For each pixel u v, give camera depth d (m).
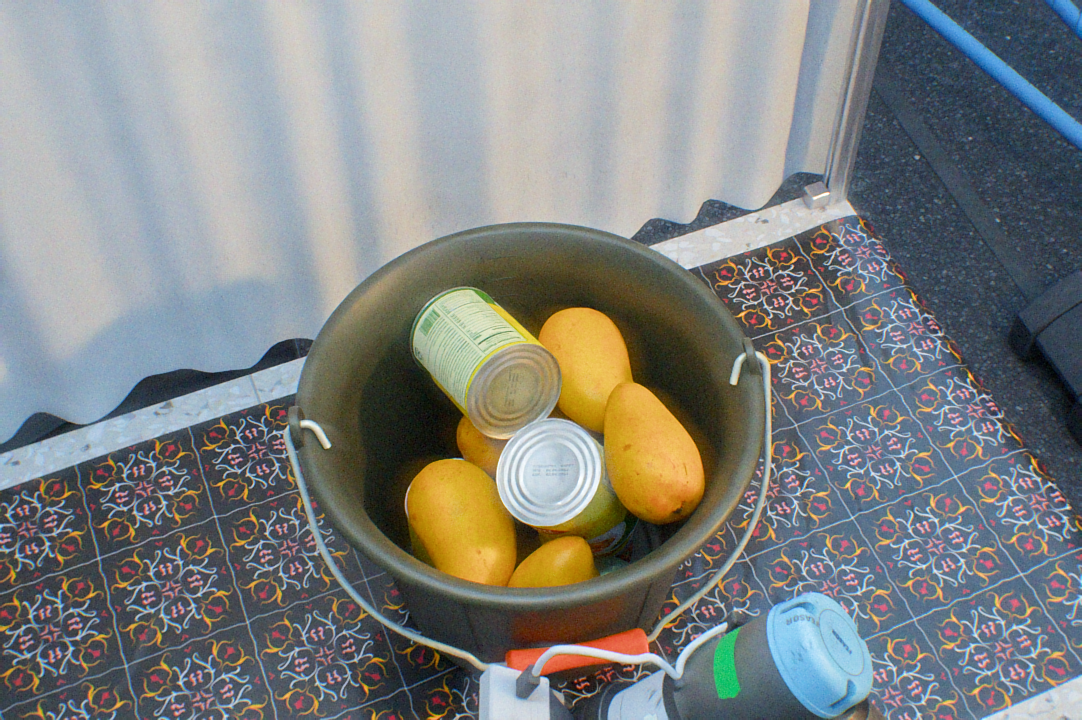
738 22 1.282
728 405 1.051
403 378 1.154
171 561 1.227
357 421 1.101
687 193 1.413
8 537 1.242
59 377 1.255
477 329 1.078
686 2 1.236
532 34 1.193
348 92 1.152
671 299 1.104
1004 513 1.247
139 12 1.017
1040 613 1.193
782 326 1.369
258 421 1.310
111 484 1.272
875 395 1.321
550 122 1.290
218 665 1.172
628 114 1.298
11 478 1.277
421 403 1.188
